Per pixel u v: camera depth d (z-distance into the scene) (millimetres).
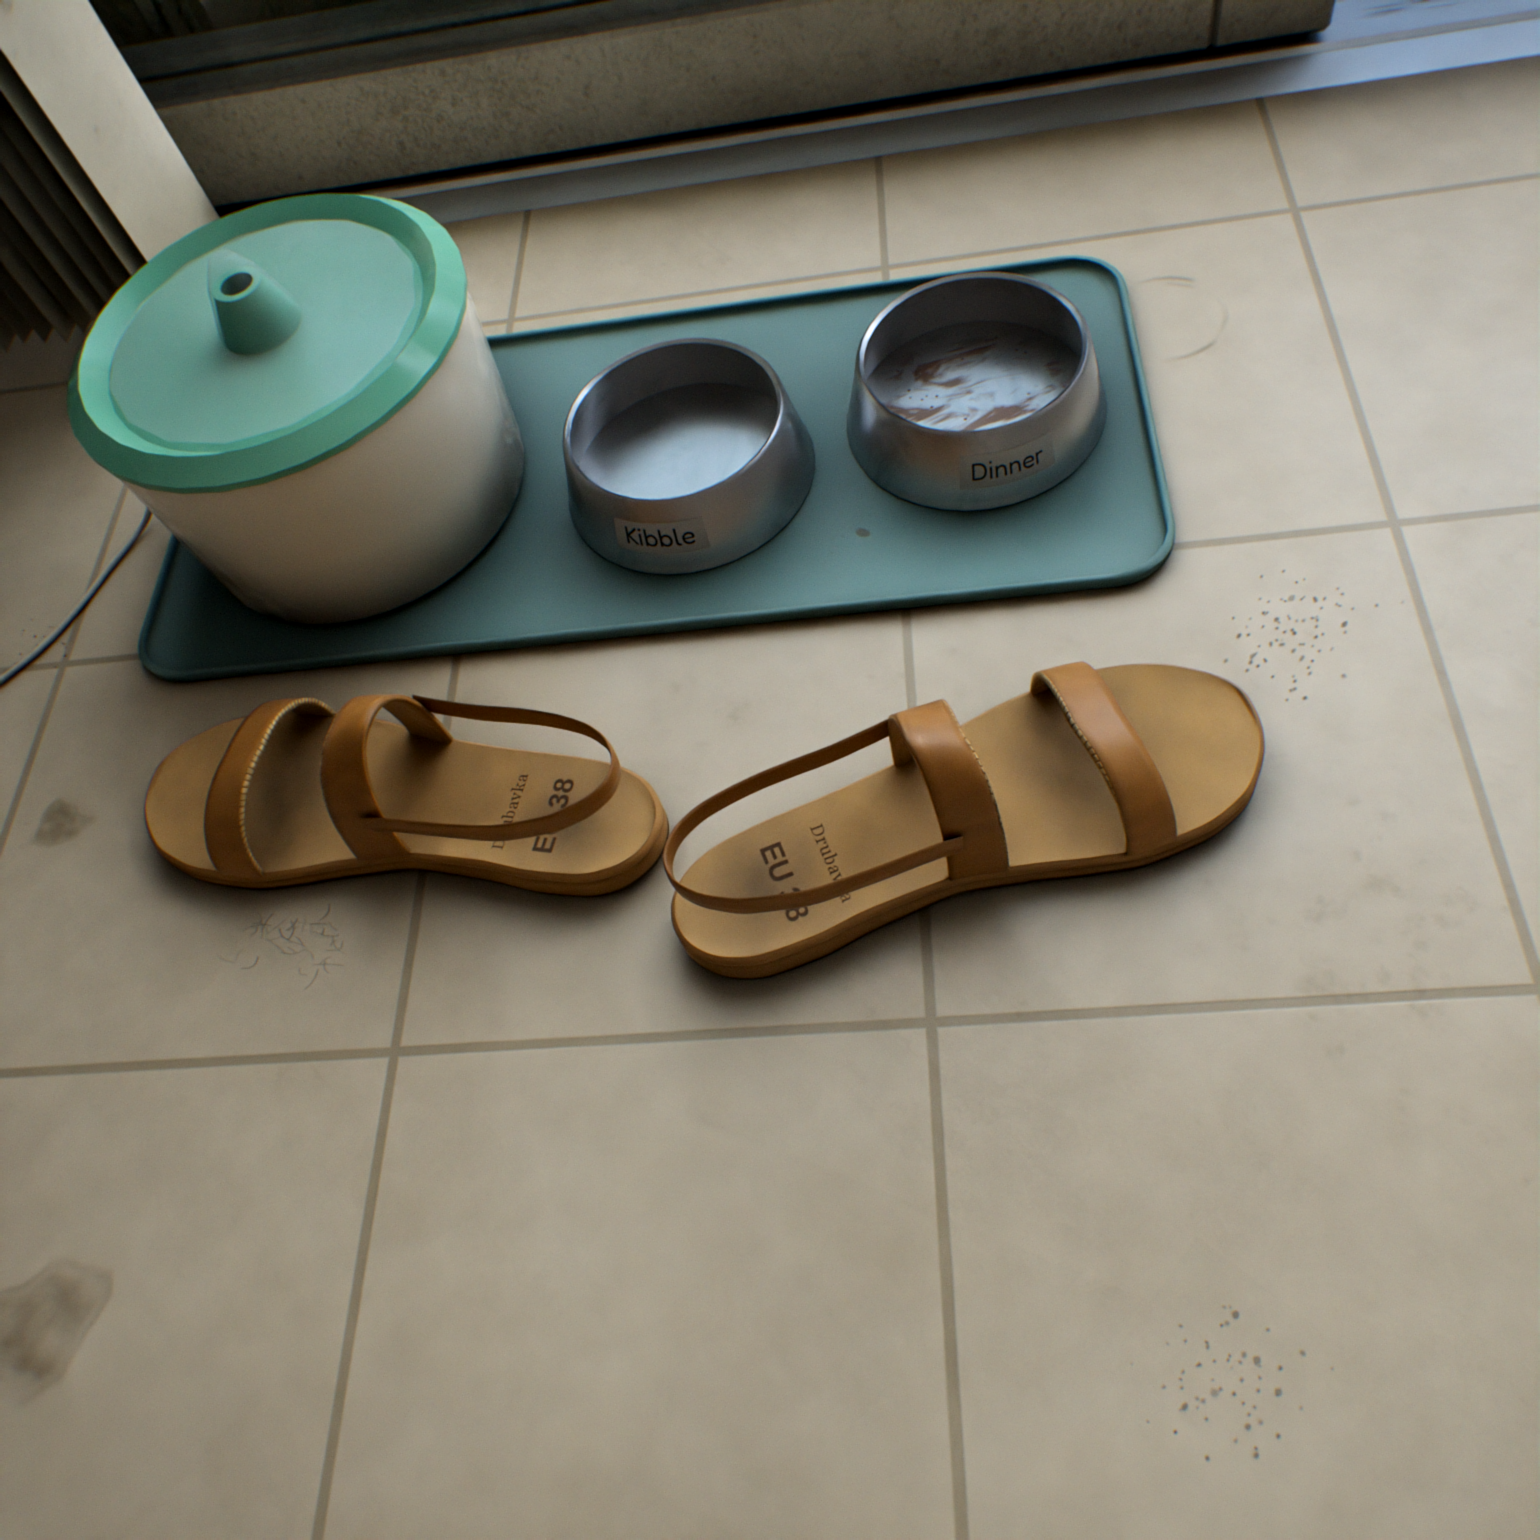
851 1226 472
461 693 630
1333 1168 454
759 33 763
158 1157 533
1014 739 548
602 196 814
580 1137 506
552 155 841
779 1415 444
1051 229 728
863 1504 427
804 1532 425
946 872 518
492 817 567
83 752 652
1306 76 756
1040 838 522
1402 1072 467
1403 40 755
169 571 700
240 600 671
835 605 608
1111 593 595
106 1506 467
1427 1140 454
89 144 697
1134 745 497
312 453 556
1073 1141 474
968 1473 426
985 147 775
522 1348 470
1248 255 691
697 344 665
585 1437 451
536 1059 526
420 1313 482
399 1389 470
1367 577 576
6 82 653
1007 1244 460
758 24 759
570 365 733
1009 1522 417
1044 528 616
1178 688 543
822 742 580
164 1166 530
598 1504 440
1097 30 761
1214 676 540
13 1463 480
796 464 640
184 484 560
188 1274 505
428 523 624
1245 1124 467
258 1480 462
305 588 629
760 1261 471
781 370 702
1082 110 775
